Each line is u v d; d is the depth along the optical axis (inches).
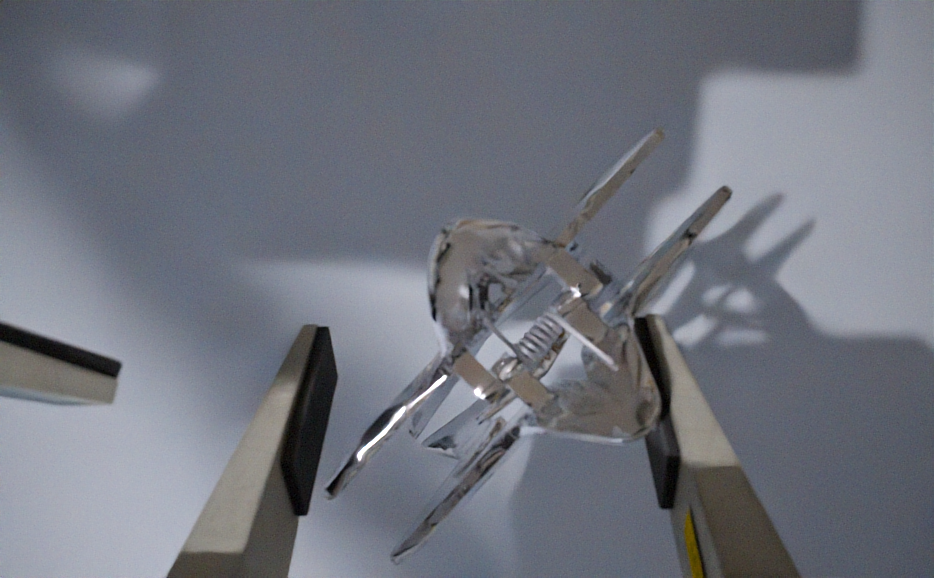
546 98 13.18
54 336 11.78
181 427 11.45
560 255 4.94
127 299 11.98
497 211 12.56
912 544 11.26
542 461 11.45
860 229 12.65
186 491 11.19
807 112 13.24
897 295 12.34
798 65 13.50
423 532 5.07
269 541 4.34
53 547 10.92
